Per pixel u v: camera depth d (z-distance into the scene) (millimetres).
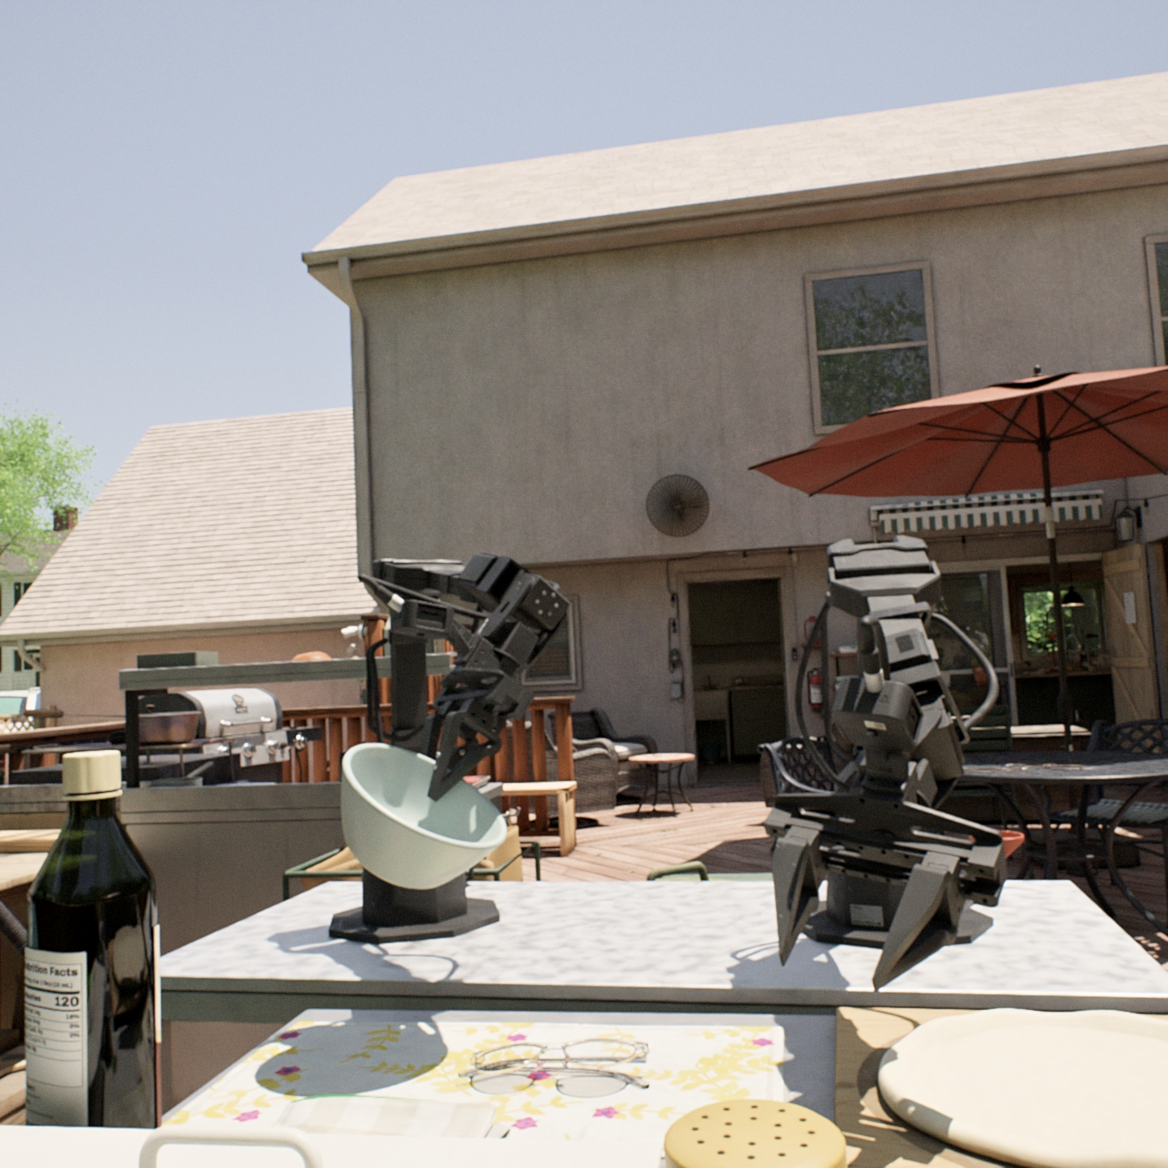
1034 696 11273
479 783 2856
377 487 10634
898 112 12144
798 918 661
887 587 978
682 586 10415
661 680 10405
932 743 749
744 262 10109
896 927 612
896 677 791
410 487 10570
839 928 1137
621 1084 781
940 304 9746
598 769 7952
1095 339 9476
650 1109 736
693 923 1226
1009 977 968
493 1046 873
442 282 10661
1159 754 4507
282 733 6139
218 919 2636
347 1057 864
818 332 9926
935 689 787
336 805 2601
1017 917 1183
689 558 10396
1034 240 9633
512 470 10388
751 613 12740
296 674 2644
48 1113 596
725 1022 910
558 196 11129
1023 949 1056
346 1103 721
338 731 7488
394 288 10752
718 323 10114
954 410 5819
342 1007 1069
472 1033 907
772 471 6388
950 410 5769
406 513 10558
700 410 10087
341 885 1555
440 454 10536
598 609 10570
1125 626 9300
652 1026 906
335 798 2602
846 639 10108
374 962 1123
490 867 2146
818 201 9672
